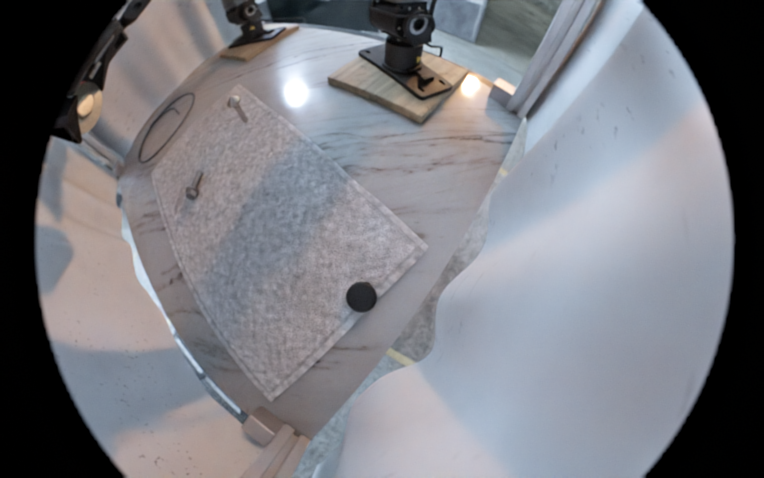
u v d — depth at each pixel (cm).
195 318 23.7
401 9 18.3
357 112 32.0
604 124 8.2
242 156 29.5
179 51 29.2
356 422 15.6
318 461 77.0
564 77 19.6
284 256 26.0
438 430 9.2
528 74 24.5
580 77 15.1
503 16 210.4
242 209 27.3
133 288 20.5
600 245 5.8
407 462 7.1
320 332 24.0
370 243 26.6
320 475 15.4
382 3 19.1
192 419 13.8
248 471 9.5
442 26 158.1
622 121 6.4
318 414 21.6
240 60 37.9
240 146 30.0
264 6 129.4
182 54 31.1
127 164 31.1
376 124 31.4
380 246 26.5
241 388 21.7
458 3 121.4
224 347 23.1
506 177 25.0
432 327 98.3
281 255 26.0
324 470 16.1
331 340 23.8
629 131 6.0
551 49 18.0
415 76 31.2
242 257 25.8
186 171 29.1
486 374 11.0
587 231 7.2
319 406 21.9
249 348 23.0
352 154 30.0
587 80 13.3
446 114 32.5
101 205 19.2
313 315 24.4
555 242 9.7
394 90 31.3
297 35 40.6
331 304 24.8
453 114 32.5
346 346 24.1
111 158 25.3
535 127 29.2
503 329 10.7
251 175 28.6
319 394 22.4
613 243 5.0
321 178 28.5
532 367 7.3
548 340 6.8
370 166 29.5
